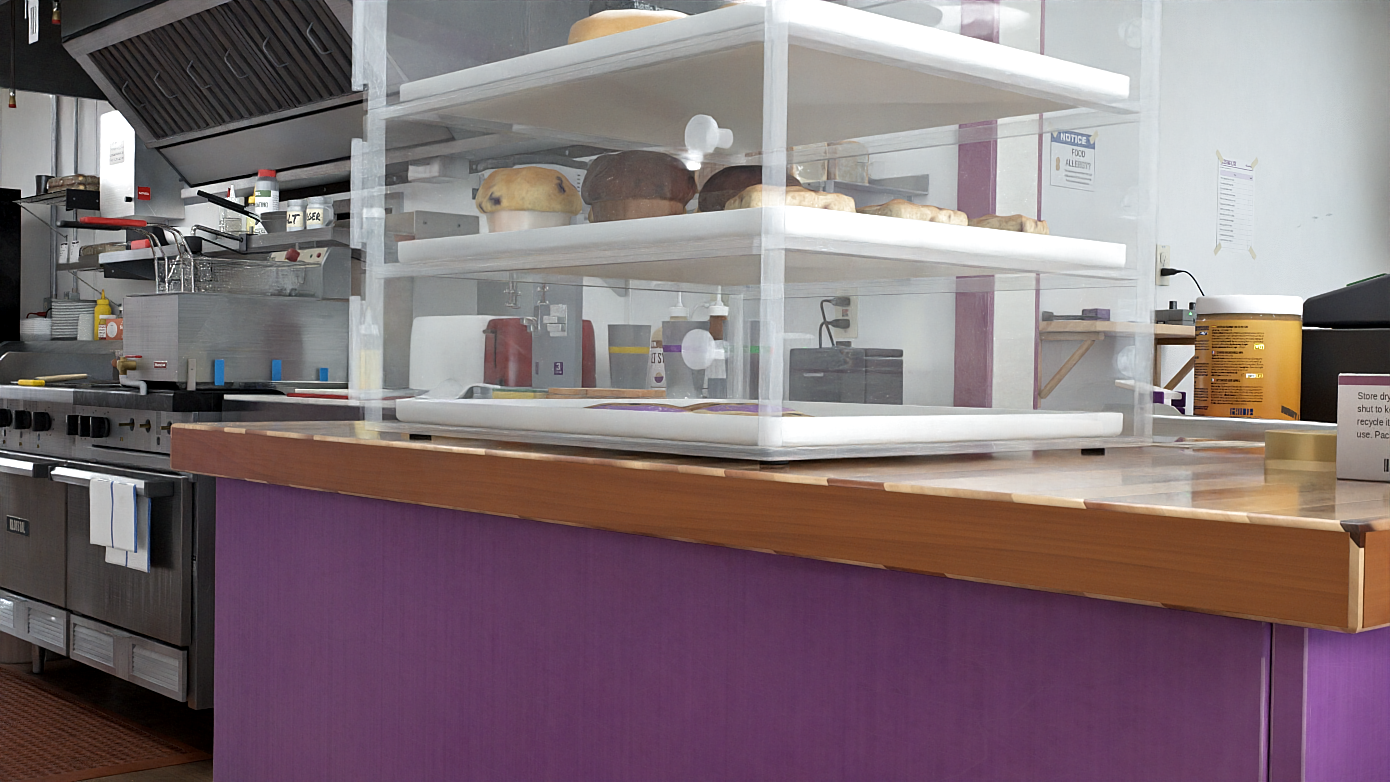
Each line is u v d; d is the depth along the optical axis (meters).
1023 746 0.771
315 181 5.205
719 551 0.935
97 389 4.030
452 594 1.149
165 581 3.789
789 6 0.924
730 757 0.928
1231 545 0.655
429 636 1.172
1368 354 1.556
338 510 1.274
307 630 1.313
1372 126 5.227
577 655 1.038
